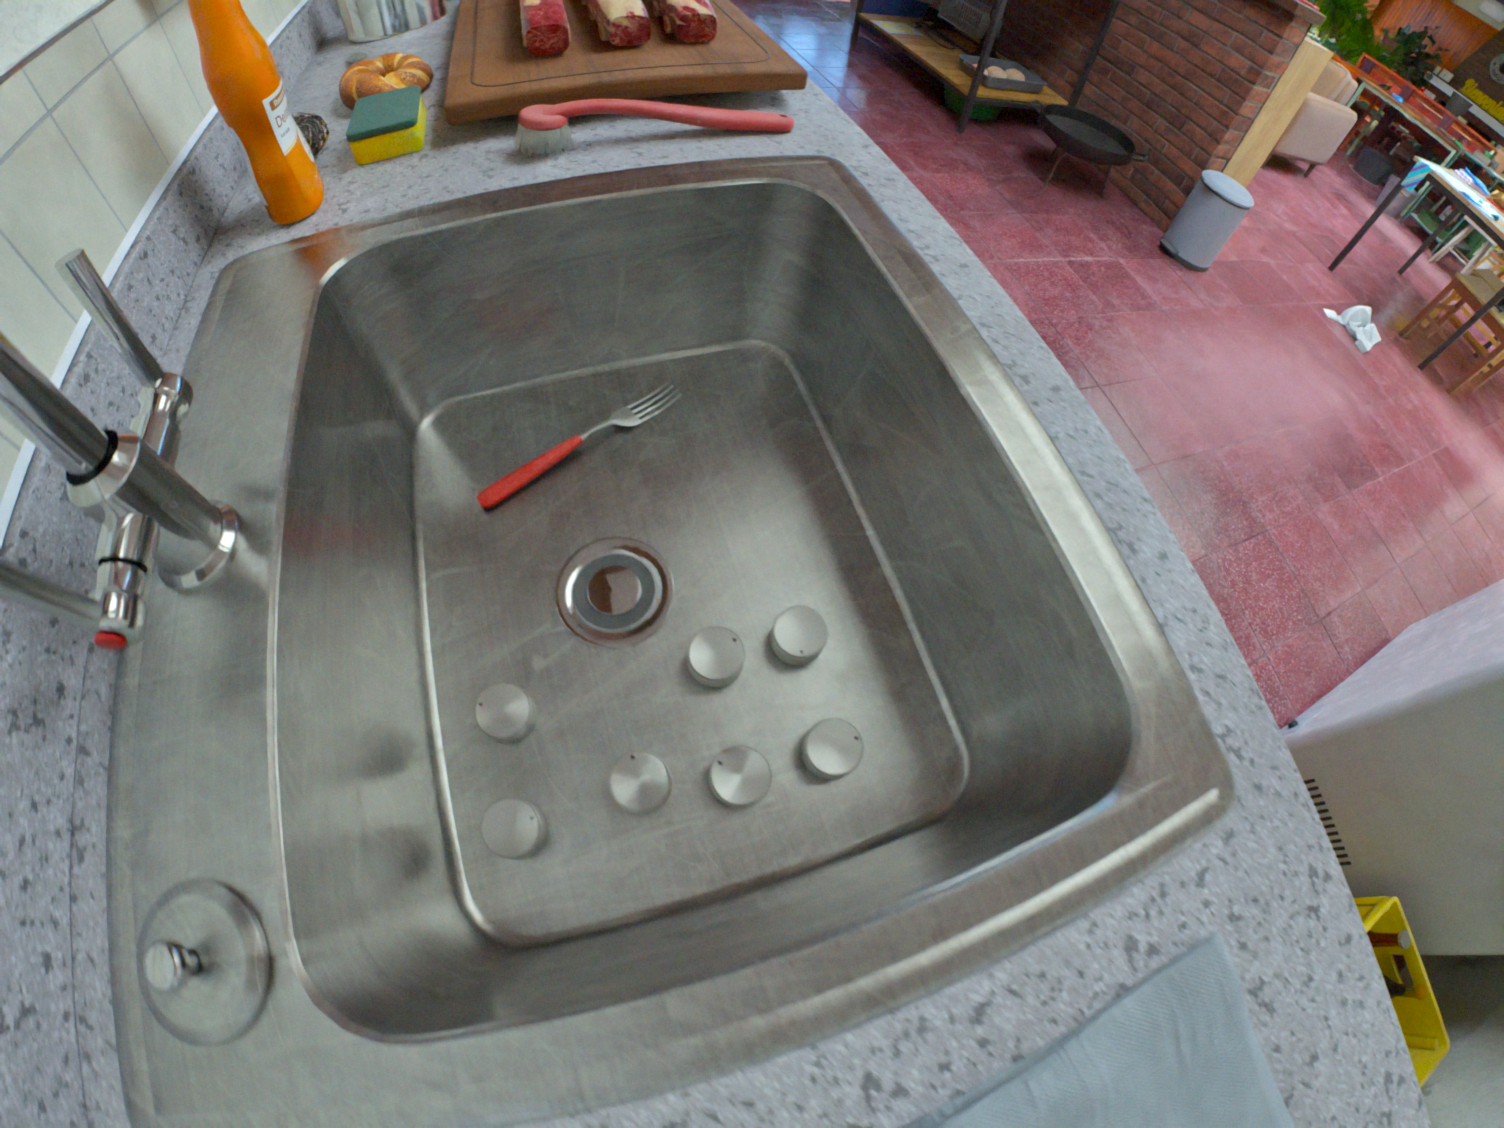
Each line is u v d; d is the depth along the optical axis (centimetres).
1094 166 252.6
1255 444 165.9
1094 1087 16.9
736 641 41.9
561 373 54.5
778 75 49.5
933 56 255.6
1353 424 181.2
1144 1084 17.2
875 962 20.0
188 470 27.3
